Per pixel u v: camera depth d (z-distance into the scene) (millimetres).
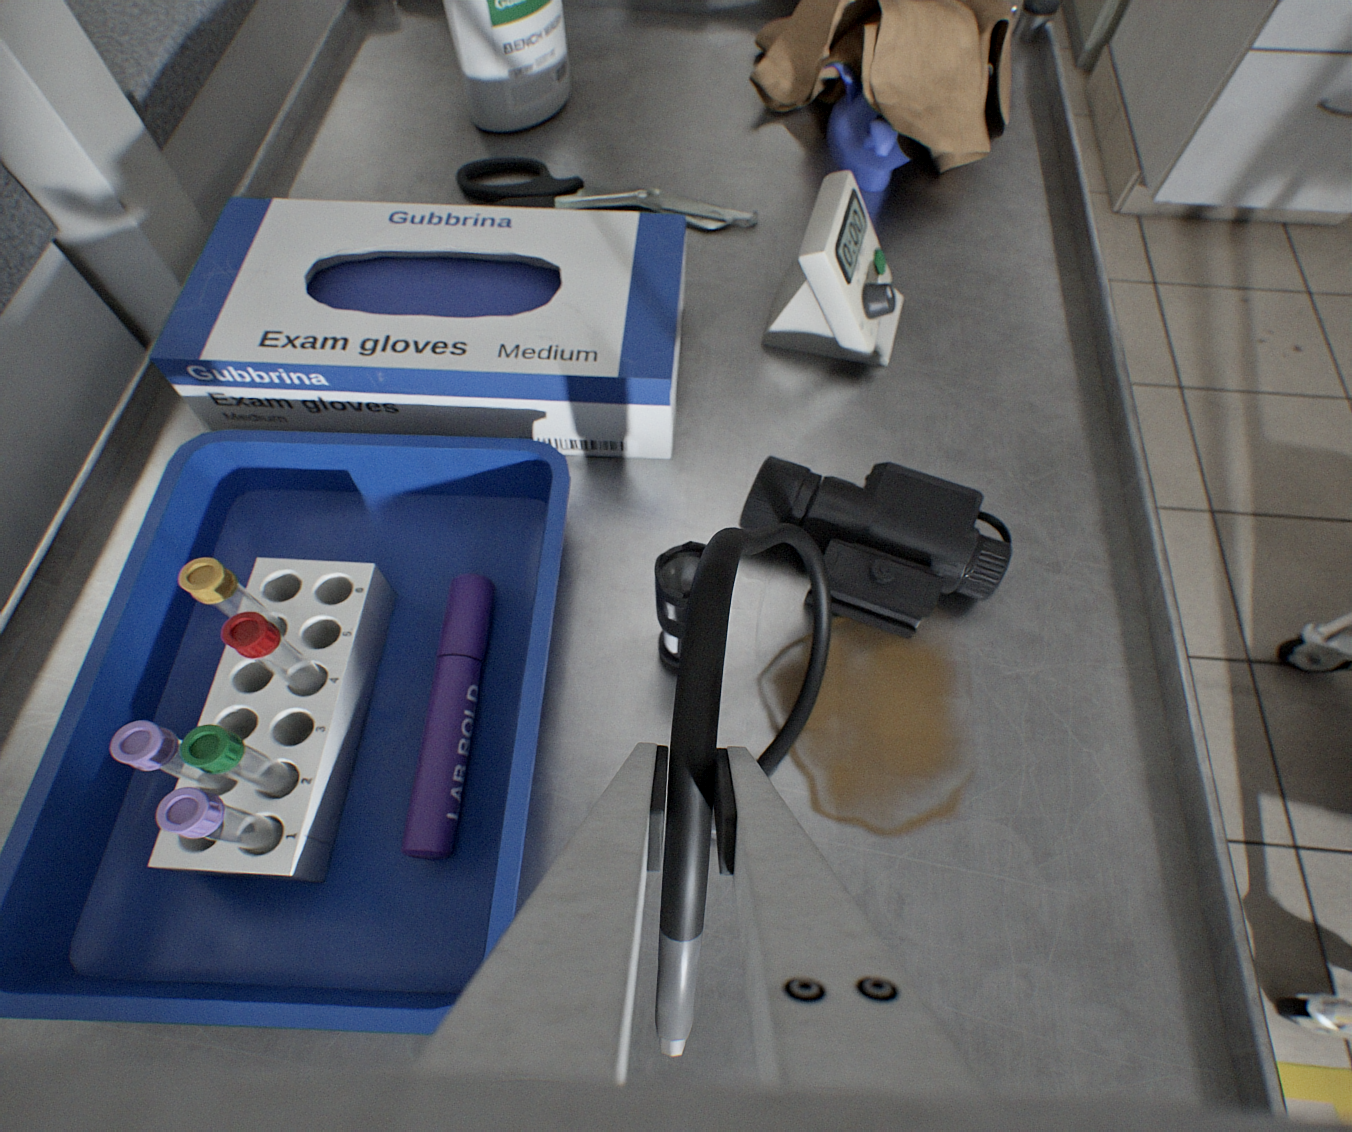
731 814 119
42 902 306
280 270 412
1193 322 1651
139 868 335
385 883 333
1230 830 1172
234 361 383
